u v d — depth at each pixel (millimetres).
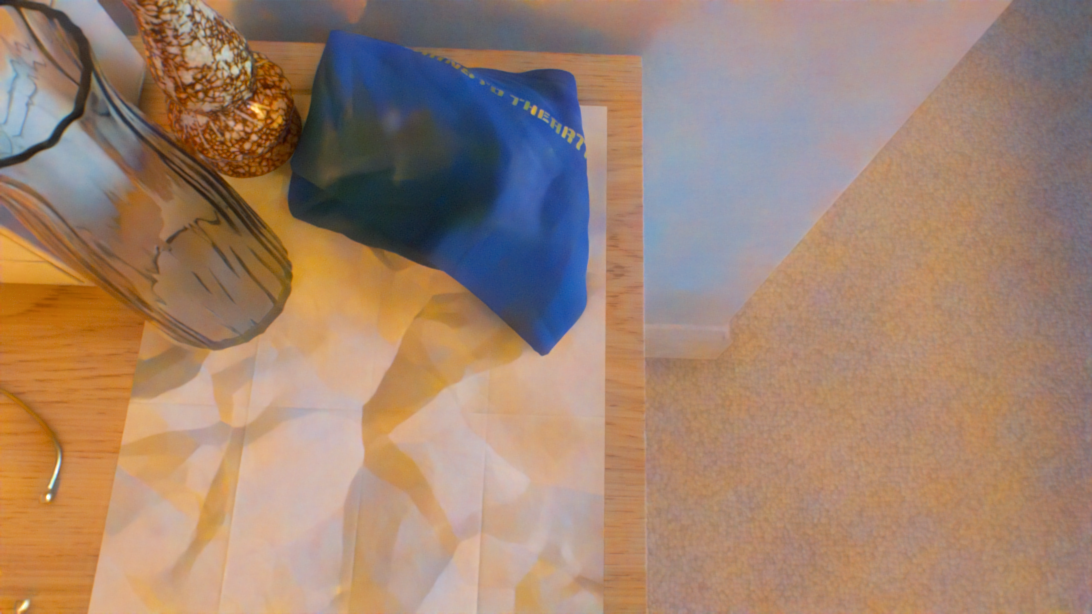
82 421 422
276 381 431
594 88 493
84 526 406
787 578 1211
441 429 425
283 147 467
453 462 420
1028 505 1254
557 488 417
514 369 436
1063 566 1226
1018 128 1467
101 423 422
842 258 1378
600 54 501
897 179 1428
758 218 800
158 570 400
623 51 538
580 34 522
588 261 457
